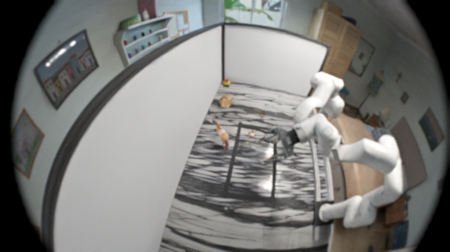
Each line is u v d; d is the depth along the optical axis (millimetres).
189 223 595
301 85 1285
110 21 367
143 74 329
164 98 485
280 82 1334
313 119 409
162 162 545
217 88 1333
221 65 1286
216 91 1318
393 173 161
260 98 1280
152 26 796
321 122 377
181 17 1143
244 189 741
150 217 436
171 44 378
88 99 459
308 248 466
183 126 722
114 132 261
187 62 592
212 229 584
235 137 977
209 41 789
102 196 204
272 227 588
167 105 519
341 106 645
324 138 338
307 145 943
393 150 160
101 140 216
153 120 442
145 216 400
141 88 339
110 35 440
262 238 549
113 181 256
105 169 229
